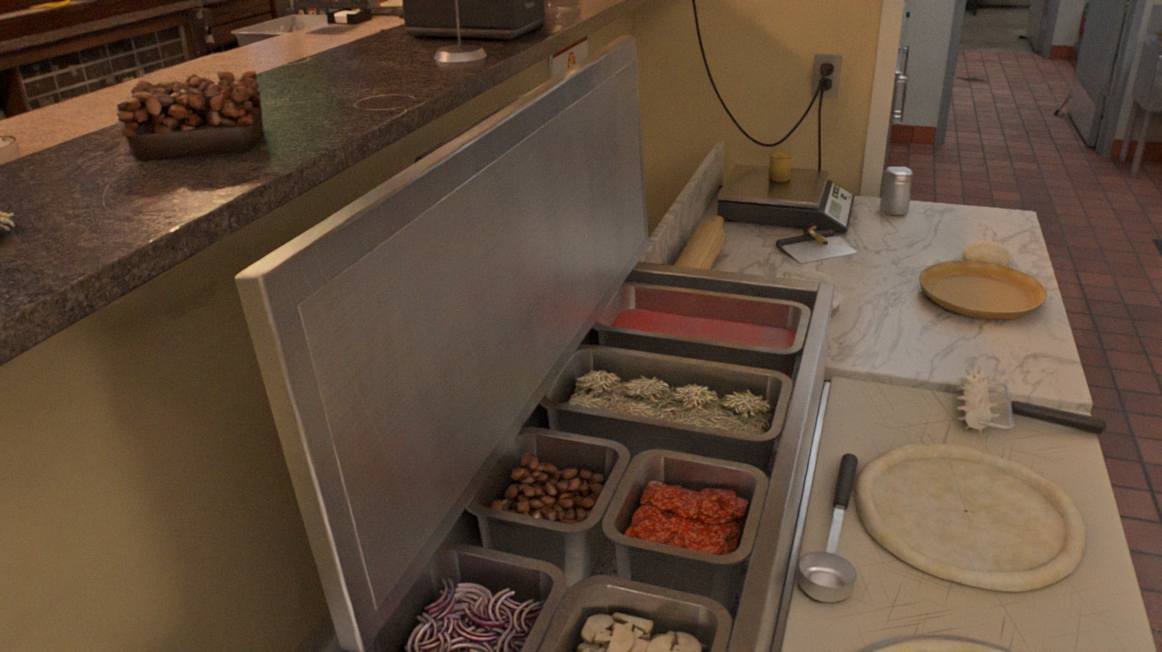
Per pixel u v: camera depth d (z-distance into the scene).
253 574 1.153
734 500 1.040
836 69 2.329
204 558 1.058
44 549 0.836
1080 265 4.116
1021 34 9.273
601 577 0.898
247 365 1.090
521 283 1.034
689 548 0.966
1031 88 7.167
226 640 1.116
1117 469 2.762
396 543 0.805
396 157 1.362
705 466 1.063
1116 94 5.360
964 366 1.562
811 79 2.370
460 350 0.900
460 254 0.886
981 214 2.206
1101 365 3.319
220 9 5.686
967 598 1.078
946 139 5.944
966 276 1.873
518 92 1.772
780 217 2.138
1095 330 3.560
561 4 1.826
